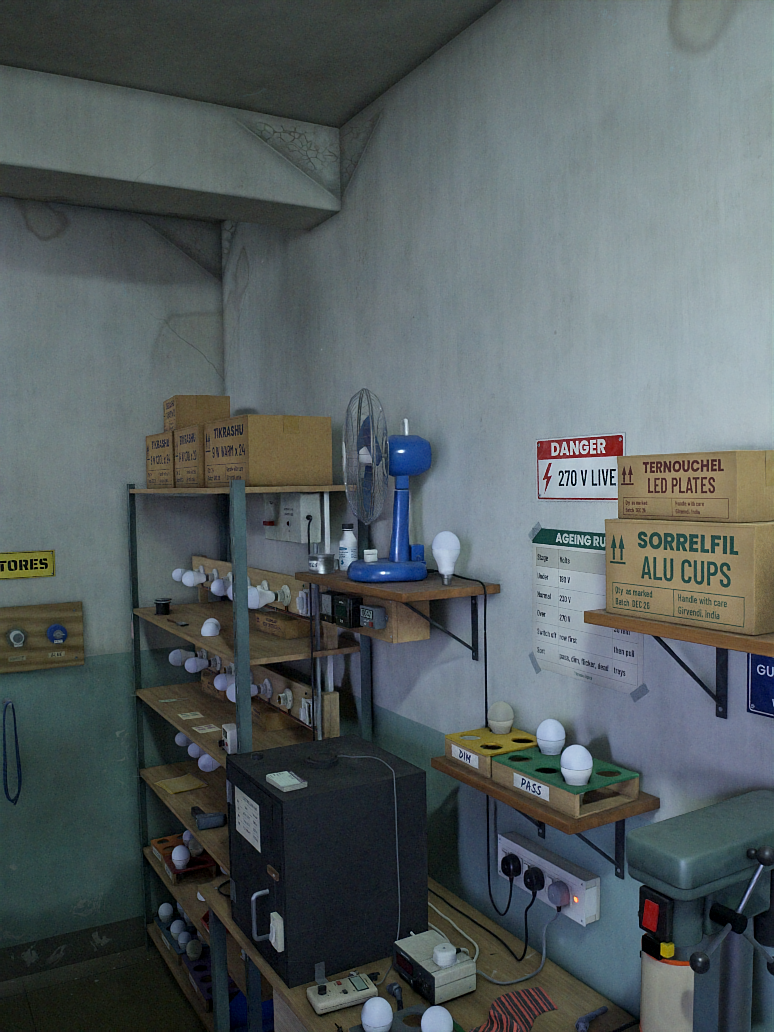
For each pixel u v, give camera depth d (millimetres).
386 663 2428
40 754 3185
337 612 2108
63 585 3215
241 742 2293
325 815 1773
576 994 1698
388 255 2338
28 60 2075
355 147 2478
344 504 2617
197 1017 2916
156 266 3358
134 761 3363
